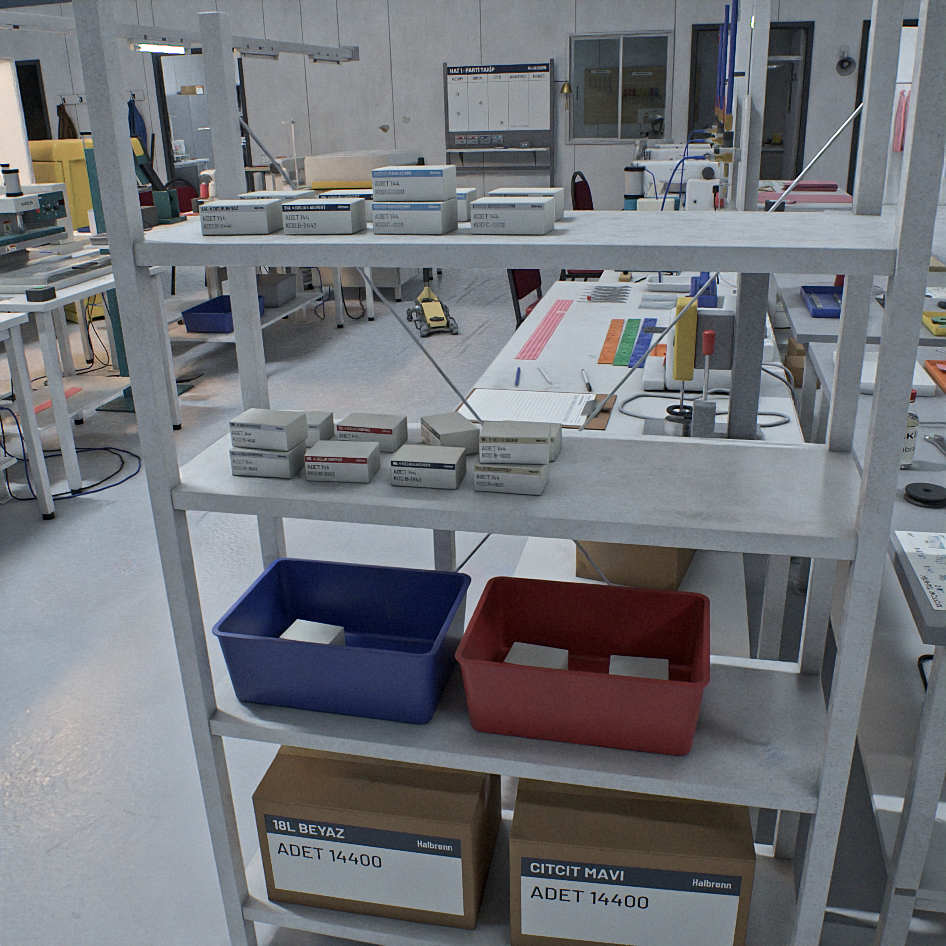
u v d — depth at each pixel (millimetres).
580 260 1076
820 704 1469
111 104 1133
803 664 1545
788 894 1622
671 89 9390
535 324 2674
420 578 1637
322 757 1646
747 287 1572
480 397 2019
